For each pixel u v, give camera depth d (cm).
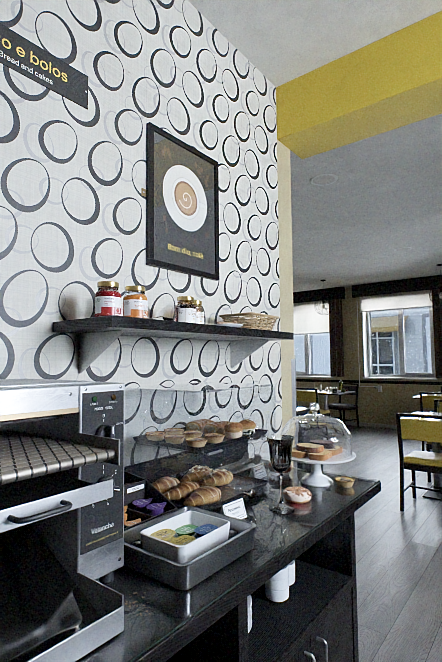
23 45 118.4
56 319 122.6
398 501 399.6
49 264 121.7
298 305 950.3
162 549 90.2
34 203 119.0
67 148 128.2
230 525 105.4
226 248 190.1
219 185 188.3
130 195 147.1
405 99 197.1
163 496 119.7
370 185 367.5
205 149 181.6
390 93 195.0
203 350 174.0
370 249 581.9
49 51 125.1
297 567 162.8
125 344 142.1
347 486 146.6
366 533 326.9
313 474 152.6
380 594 242.0
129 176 147.1
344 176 348.9
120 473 86.9
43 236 120.7
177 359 161.6
